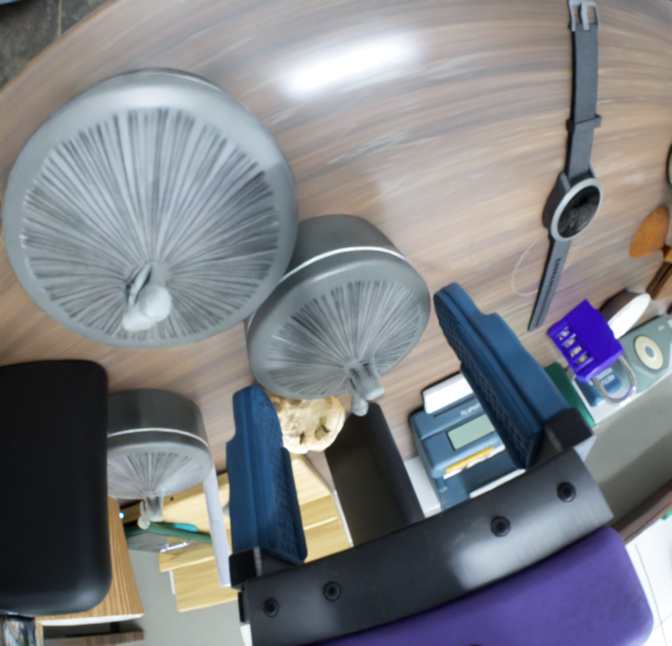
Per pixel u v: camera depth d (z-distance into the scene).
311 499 0.427
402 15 0.076
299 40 0.079
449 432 0.307
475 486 0.323
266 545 0.104
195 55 0.076
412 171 0.128
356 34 0.080
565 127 0.117
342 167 0.120
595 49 0.078
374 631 0.069
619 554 0.052
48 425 0.132
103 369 0.169
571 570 0.056
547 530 0.063
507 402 0.094
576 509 0.062
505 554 0.065
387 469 0.257
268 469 0.123
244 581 0.098
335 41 0.082
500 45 0.085
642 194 0.160
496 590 0.062
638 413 0.393
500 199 0.149
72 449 0.131
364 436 0.278
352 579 0.078
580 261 0.208
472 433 0.298
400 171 0.127
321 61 0.086
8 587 0.092
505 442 0.109
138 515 0.320
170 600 0.505
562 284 0.227
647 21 0.053
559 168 0.137
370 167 0.122
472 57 0.089
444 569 0.070
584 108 0.105
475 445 0.294
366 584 0.076
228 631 0.458
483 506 0.073
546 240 0.181
